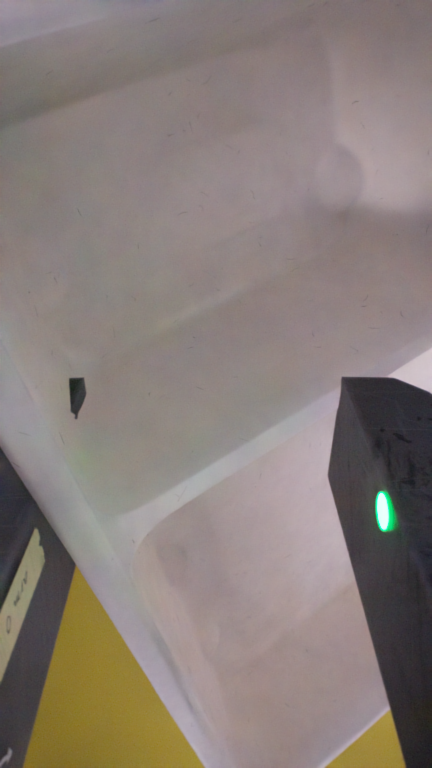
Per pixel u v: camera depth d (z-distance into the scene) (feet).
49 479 0.237
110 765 1.221
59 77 0.228
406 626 0.221
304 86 0.358
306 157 0.383
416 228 0.390
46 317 0.326
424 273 0.395
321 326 0.369
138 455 0.310
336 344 0.357
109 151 0.309
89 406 0.330
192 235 0.357
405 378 0.481
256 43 0.322
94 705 1.257
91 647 1.295
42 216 0.305
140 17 0.194
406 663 0.221
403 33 0.322
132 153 0.317
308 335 0.364
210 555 0.521
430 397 0.313
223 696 0.624
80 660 1.285
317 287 0.396
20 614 0.216
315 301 0.387
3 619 0.199
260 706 0.628
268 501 0.528
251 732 0.611
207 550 0.515
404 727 0.223
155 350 0.366
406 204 0.385
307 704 0.626
